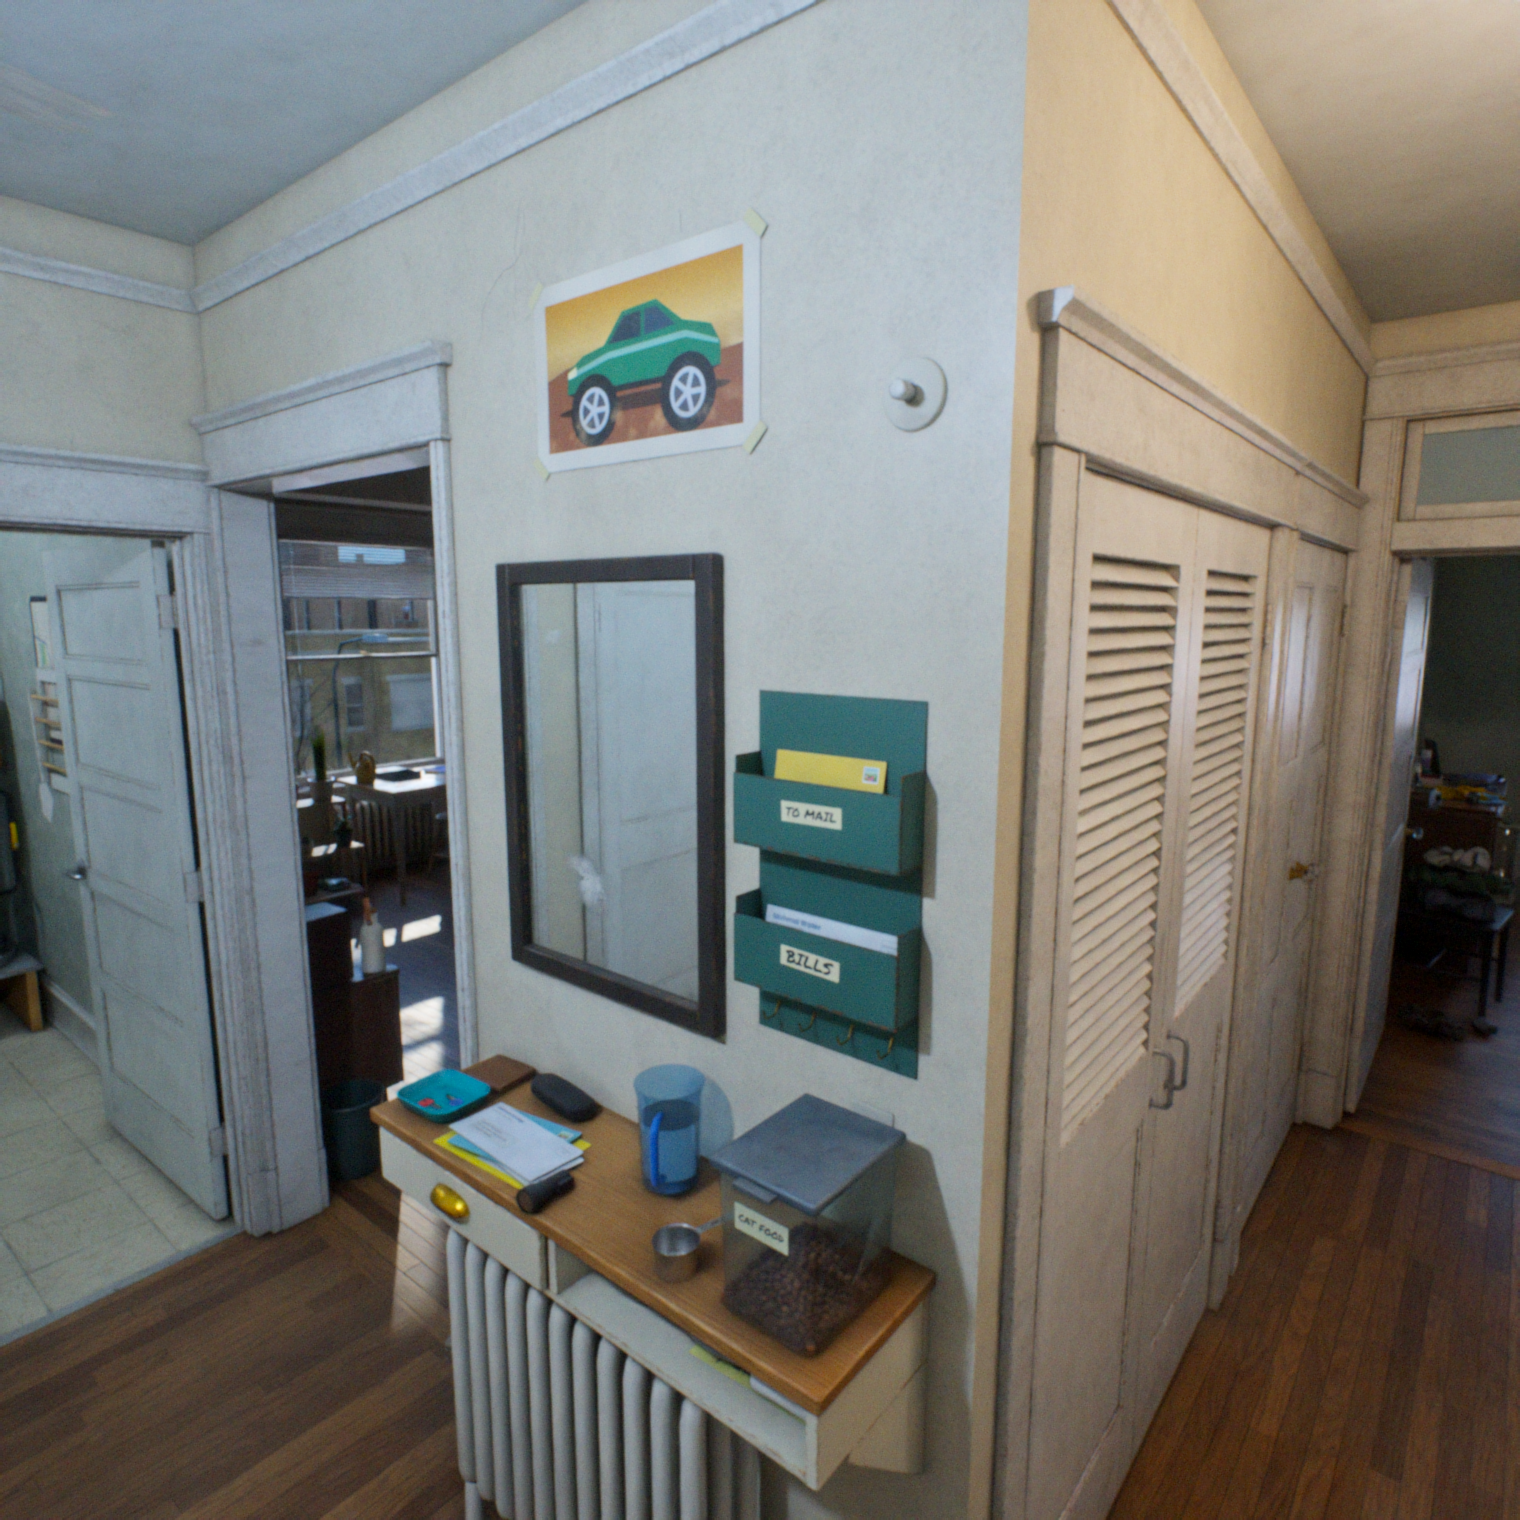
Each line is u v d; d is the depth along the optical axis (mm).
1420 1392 2211
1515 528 2827
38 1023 4091
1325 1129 3342
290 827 2685
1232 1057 2367
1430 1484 1976
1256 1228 2803
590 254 1487
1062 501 1168
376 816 6449
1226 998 2292
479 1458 1783
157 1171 3075
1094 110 1178
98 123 1786
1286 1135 3303
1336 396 2655
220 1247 2708
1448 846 4655
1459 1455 2045
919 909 1237
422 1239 2746
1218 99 1467
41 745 3699
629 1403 1456
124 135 1831
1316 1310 2472
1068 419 1158
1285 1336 2383
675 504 1434
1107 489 1340
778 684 1347
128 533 2391
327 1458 2033
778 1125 1260
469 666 1831
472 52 1558
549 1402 1640
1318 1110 3357
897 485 1188
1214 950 2198
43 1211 2867
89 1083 3646
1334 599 3007
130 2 1430
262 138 1843
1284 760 2612
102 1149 3199
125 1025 3121
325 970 3111
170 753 2590
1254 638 2149
